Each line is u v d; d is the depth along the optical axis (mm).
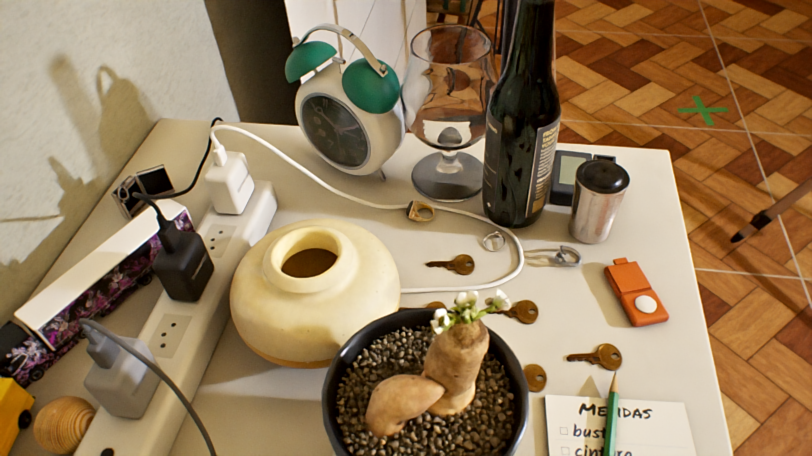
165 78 735
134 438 398
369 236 458
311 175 540
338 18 1003
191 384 445
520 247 539
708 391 438
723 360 1282
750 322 1345
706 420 422
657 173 603
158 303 477
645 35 2231
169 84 745
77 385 466
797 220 1552
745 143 1775
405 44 1664
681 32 2235
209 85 847
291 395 452
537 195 522
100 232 583
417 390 319
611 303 496
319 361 410
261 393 454
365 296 416
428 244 552
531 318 487
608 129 1851
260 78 1022
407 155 642
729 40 2180
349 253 426
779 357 1280
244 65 955
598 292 505
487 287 512
